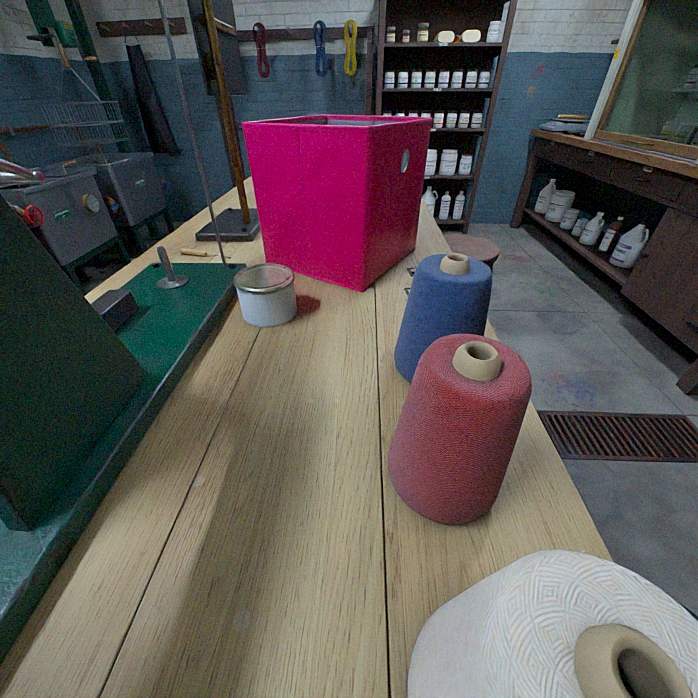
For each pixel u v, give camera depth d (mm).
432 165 2986
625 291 1936
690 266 1540
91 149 2869
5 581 241
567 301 2245
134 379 395
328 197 575
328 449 366
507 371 234
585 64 2706
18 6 2178
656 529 1065
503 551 281
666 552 1010
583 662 109
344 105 2997
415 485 280
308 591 260
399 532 295
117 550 285
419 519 304
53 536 268
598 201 2970
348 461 354
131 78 2947
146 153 2650
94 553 283
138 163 2559
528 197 3397
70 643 234
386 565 275
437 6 2539
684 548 1017
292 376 461
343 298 633
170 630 241
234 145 817
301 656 229
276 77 2894
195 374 466
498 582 139
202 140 3240
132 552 284
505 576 140
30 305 265
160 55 2833
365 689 216
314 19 2638
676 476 1213
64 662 226
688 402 1503
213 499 321
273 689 216
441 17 2578
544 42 2638
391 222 642
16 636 233
